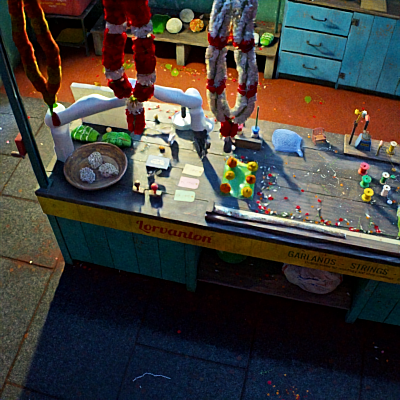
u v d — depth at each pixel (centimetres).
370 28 350.8
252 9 138.7
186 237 242.4
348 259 225.2
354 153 257.6
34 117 382.7
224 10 138.3
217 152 259.7
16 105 200.7
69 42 426.4
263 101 394.0
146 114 277.8
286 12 361.0
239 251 241.1
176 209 236.8
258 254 239.3
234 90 402.2
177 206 237.9
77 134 261.5
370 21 346.3
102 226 257.8
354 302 262.3
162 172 251.1
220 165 254.1
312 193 243.0
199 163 254.9
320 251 225.4
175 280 284.6
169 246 257.2
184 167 253.2
